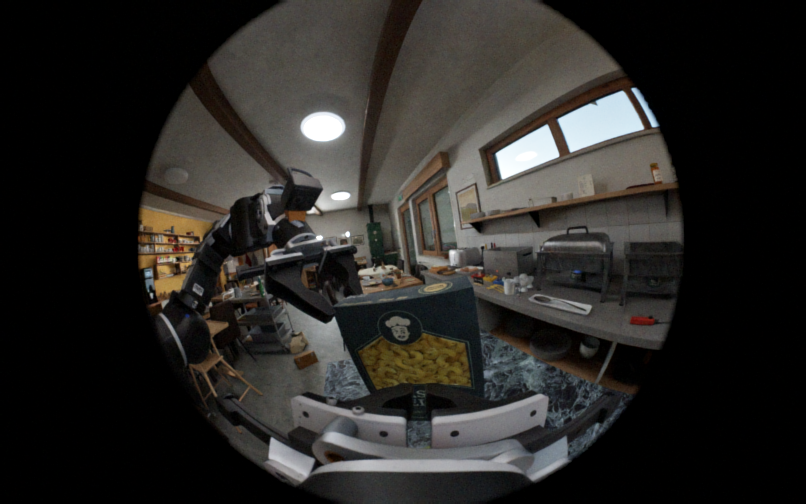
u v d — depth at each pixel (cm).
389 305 13.1
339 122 133.5
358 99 112.9
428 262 320.8
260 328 161.0
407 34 53.3
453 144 187.4
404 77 95.3
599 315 31.8
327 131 141.9
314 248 18.6
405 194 353.4
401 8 28.0
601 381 22.9
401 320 13.0
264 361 120.6
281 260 12.9
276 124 106.9
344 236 550.6
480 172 156.0
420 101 127.6
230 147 98.5
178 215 124.7
